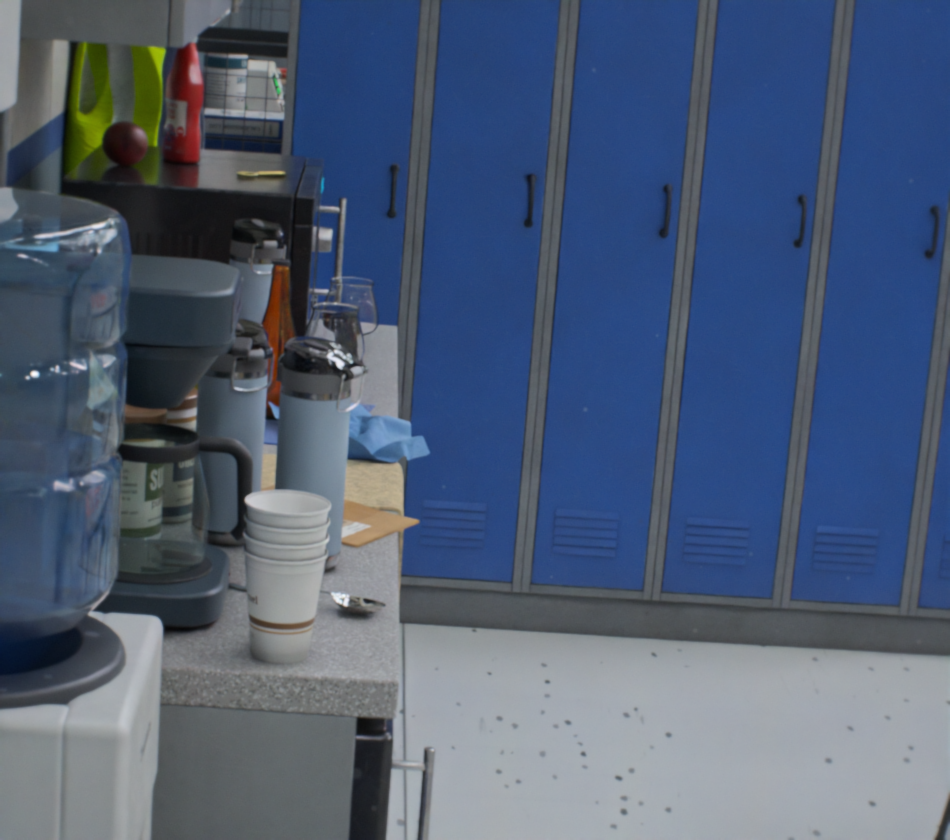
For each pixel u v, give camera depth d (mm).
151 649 2137
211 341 2323
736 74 5108
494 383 5251
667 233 5155
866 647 5442
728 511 5336
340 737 2310
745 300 5224
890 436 5306
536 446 5287
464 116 5112
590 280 5204
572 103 5113
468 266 5189
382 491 2980
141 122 4186
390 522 2847
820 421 5293
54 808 1942
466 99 5104
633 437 5289
